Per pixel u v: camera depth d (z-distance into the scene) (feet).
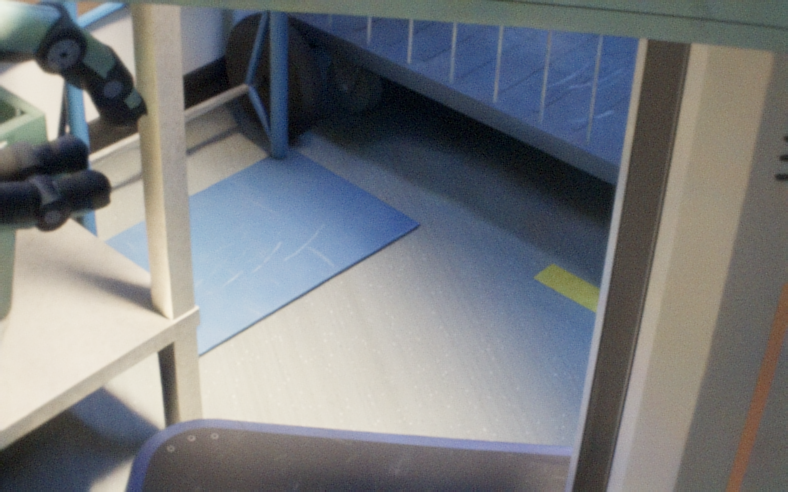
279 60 6.549
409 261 6.354
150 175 4.524
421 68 6.582
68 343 4.743
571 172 6.973
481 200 6.750
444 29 6.897
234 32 6.912
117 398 5.572
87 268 5.070
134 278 5.036
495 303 6.145
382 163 6.964
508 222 6.619
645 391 2.532
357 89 7.180
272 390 5.654
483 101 6.376
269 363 5.780
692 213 2.265
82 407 5.520
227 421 4.294
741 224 2.195
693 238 2.286
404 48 6.728
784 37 1.576
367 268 6.302
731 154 2.147
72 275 5.034
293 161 6.898
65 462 5.276
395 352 5.867
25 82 6.368
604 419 3.066
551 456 4.228
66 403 4.594
